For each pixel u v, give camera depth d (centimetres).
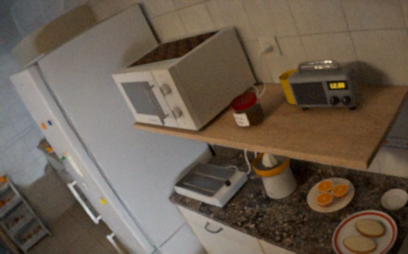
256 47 136.1
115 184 168.8
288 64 129.8
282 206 145.9
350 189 133.9
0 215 337.3
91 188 182.6
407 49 91.1
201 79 127.3
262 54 136.1
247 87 142.6
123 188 171.8
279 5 115.9
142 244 181.5
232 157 195.9
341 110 102.8
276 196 149.3
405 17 85.5
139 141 175.5
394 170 121.2
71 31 204.8
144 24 170.9
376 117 91.8
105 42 158.7
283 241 128.8
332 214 129.4
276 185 146.4
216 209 162.6
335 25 105.1
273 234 134.2
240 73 139.4
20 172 379.1
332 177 147.4
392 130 112.2
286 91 117.2
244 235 152.1
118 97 166.0
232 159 194.2
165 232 190.3
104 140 163.3
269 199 153.3
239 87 139.7
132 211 176.1
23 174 381.7
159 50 149.6
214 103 132.2
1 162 362.7
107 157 165.0
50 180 404.9
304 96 107.3
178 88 121.4
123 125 169.1
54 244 360.5
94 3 204.0
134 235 178.3
